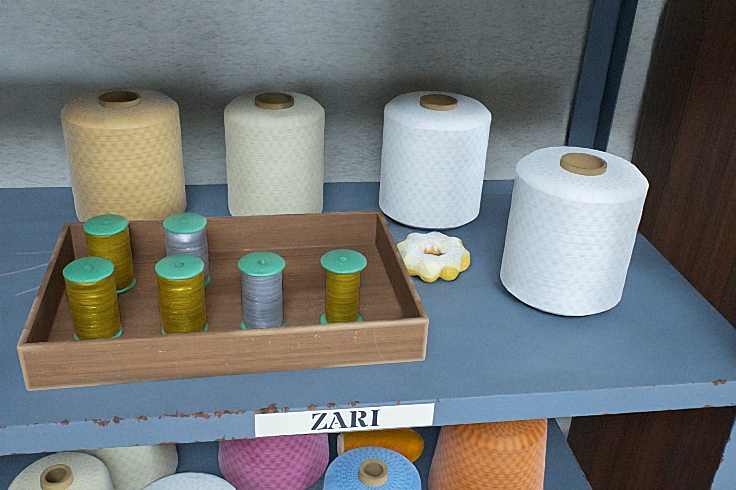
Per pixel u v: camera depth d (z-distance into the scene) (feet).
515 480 3.117
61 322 2.261
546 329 2.381
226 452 3.349
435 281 2.609
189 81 3.064
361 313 2.382
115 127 2.536
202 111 3.132
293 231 2.710
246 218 2.650
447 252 2.652
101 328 2.141
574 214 2.220
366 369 2.157
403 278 2.358
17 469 3.472
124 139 2.561
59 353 1.965
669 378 2.188
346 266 2.185
